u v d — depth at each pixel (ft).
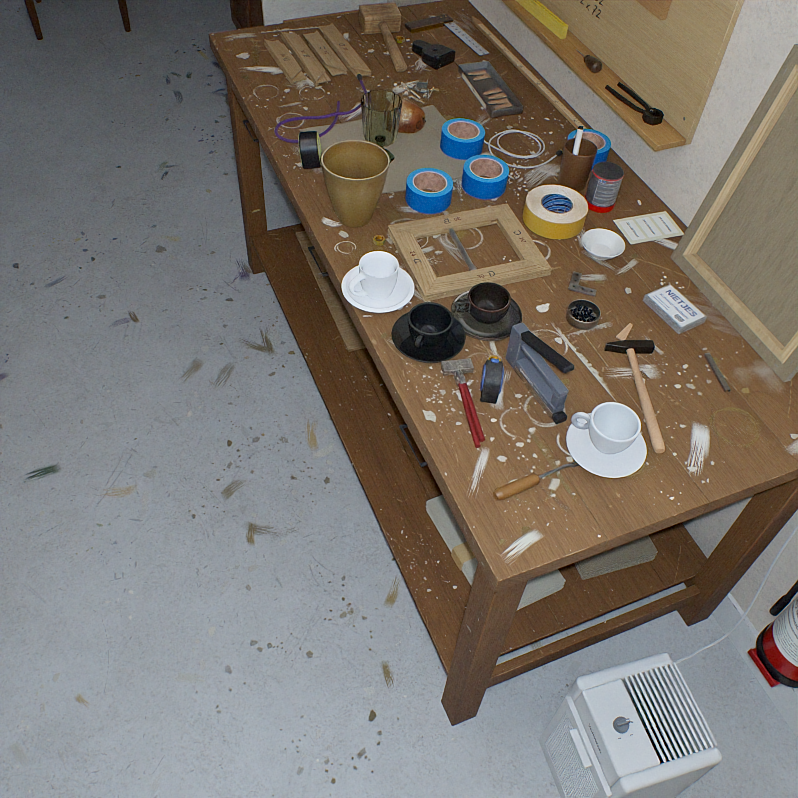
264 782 6.293
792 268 5.200
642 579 6.919
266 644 6.994
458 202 6.357
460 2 8.524
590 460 4.802
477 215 6.172
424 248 5.986
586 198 6.377
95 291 9.598
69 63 12.785
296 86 7.308
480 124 7.070
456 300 5.590
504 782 6.385
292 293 8.903
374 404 7.976
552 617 6.657
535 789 6.364
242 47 7.698
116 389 8.679
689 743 5.695
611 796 5.382
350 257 5.881
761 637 6.089
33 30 13.383
